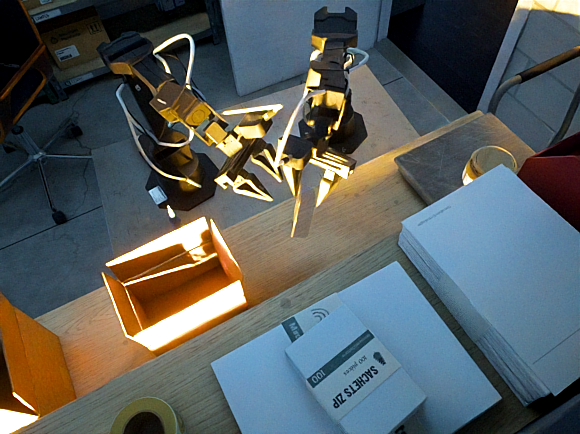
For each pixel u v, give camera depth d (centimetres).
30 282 206.7
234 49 238.8
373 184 117.8
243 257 107.8
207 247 98.3
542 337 43.3
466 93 260.7
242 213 129.0
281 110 150.2
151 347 86.1
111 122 258.9
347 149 139.0
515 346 43.3
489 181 53.5
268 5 228.5
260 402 45.3
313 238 109.9
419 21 297.7
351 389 43.2
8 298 202.8
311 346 45.6
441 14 300.8
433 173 112.0
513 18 182.7
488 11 300.6
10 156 247.9
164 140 120.7
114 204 132.3
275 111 77.8
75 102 268.8
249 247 109.2
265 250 108.6
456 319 50.4
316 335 46.2
